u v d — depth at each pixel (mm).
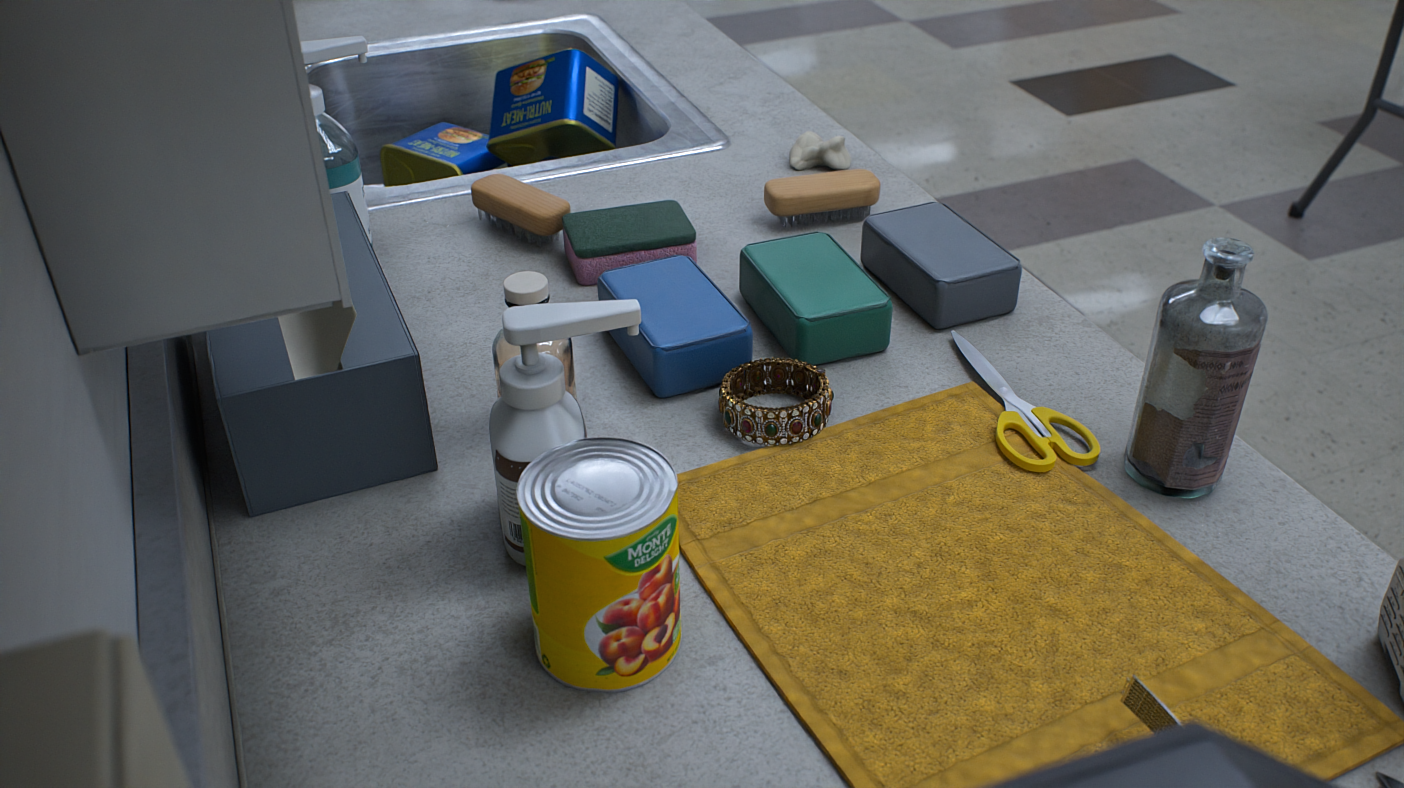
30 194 484
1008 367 849
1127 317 2621
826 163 1105
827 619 648
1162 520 717
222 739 546
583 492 583
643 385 835
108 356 620
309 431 711
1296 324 2593
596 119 1268
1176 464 719
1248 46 3980
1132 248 2872
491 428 670
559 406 657
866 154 1141
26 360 423
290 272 542
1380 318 2609
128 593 514
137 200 501
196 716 474
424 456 752
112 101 478
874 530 706
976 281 873
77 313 516
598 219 967
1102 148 3336
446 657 634
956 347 871
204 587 619
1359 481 2165
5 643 316
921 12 4288
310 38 1417
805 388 818
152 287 522
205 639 571
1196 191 3115
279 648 640
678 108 1229
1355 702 599
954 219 940
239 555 699
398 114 1412
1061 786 252
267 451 707
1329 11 4260
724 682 619
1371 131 3414
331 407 708
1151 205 3053
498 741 590
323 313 750
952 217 943
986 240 912
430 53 1394
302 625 654
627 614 587
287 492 727
